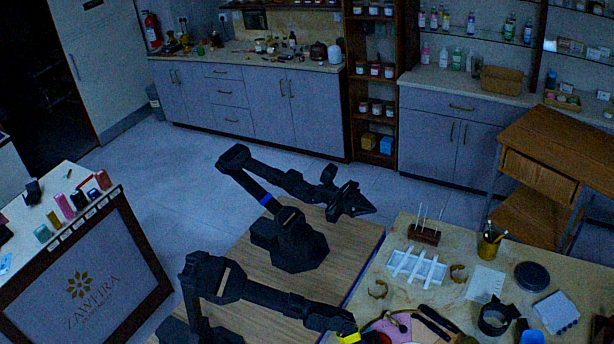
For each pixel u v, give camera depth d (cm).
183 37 347.5
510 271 115.7
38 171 393.1
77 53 353.3
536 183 159.9
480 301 109.0
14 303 141.7
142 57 429.9
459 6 239.5
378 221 271.9
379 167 321.8
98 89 389.3
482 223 200.9
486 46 246.5
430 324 104.4
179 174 348.2
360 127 325.9
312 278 124.6
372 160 322.4
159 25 401.8
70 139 446.1
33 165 407.2
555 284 108.2
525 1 212.4
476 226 255.4
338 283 121.7
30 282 147.0
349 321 79.1
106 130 412.9
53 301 161.3
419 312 109.6
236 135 382.4
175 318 110.3
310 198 110.0
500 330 89.8
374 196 293.6
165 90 387.3
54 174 199.9
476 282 114.7
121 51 401.5
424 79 251.5
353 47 277.7
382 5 268.8
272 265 130.8
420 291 115.6
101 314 190.0
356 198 104.4
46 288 156.9
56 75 510.5
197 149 379.7
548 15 209.1
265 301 76.8
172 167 359.2
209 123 381.9
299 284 123.2
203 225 289.2
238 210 298.7
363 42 291.2
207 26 367.8
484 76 223.4
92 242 177.8
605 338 80.0
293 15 312.2
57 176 197.5
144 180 347.7
